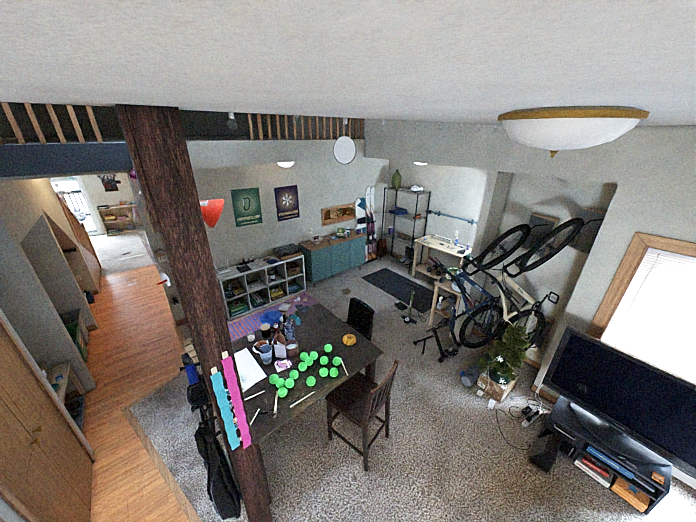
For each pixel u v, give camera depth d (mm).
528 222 3182
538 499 2271
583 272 2561
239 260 4580
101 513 2162
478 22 185
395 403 3076
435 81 400
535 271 3262
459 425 2848
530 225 3122
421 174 5495
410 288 5345
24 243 3403
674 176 1985
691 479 2294
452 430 2800
